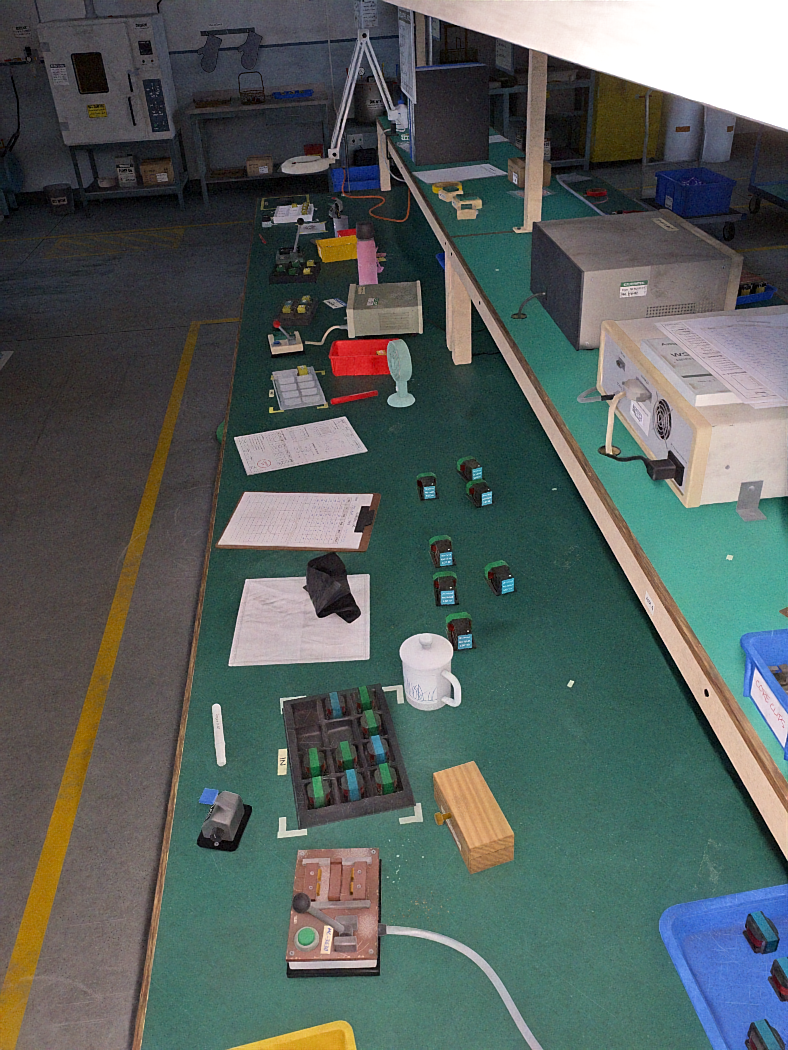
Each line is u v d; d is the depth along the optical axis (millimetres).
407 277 3278
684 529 1137
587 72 7715
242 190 8368
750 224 6291
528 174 2329
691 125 8068
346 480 2002
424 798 1226
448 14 439
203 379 4483
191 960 1046
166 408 4205
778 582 1032
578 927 1052
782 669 865
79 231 7343
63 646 2728
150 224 7413
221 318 5270
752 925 1009
